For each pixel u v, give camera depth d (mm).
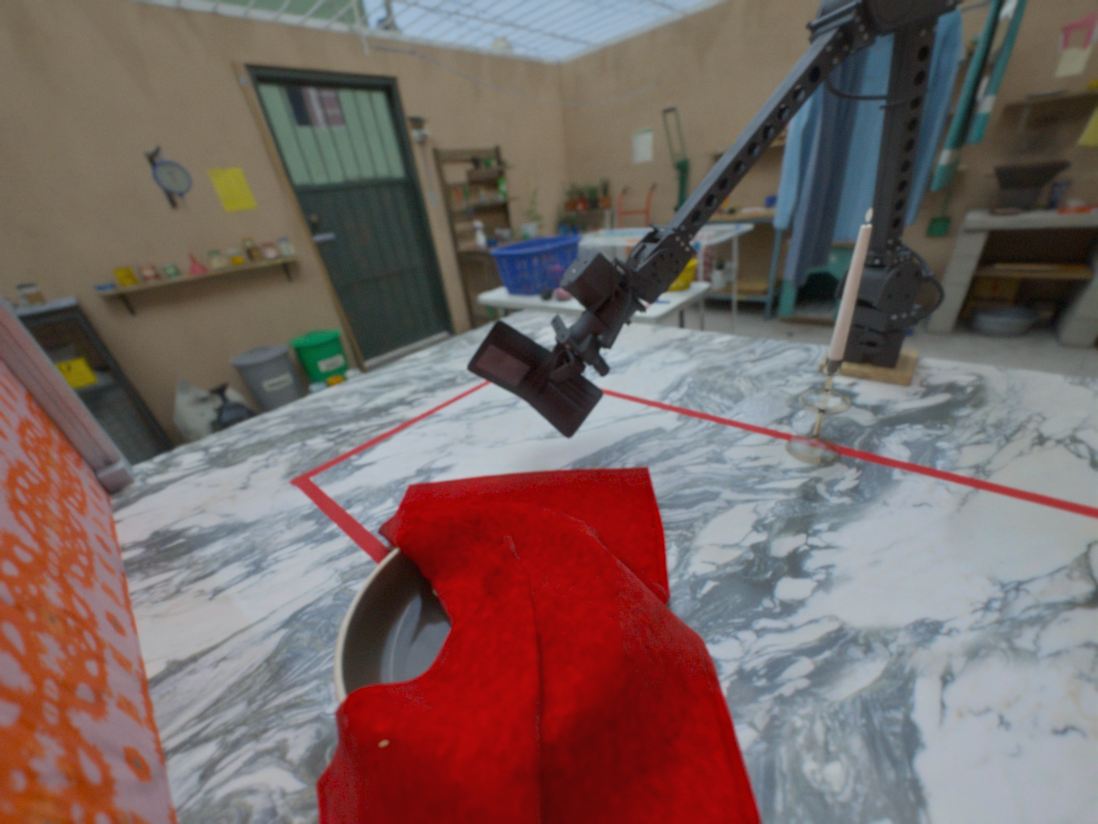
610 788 272
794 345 916
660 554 453
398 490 619
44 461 511
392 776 253
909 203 1636
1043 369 2288
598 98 4183
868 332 730
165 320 2561
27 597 299
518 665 294
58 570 368
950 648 340
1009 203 2487
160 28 2252
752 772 286
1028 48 2411
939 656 335
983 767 274
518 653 303
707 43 3400
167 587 502
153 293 2492
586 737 267
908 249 690
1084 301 2363
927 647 342
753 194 3648
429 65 3347
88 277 2285
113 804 249
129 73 2211
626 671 296
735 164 577
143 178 2344
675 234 559
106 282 2339
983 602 369
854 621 368
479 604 362
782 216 1908
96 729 279
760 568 427
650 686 306
